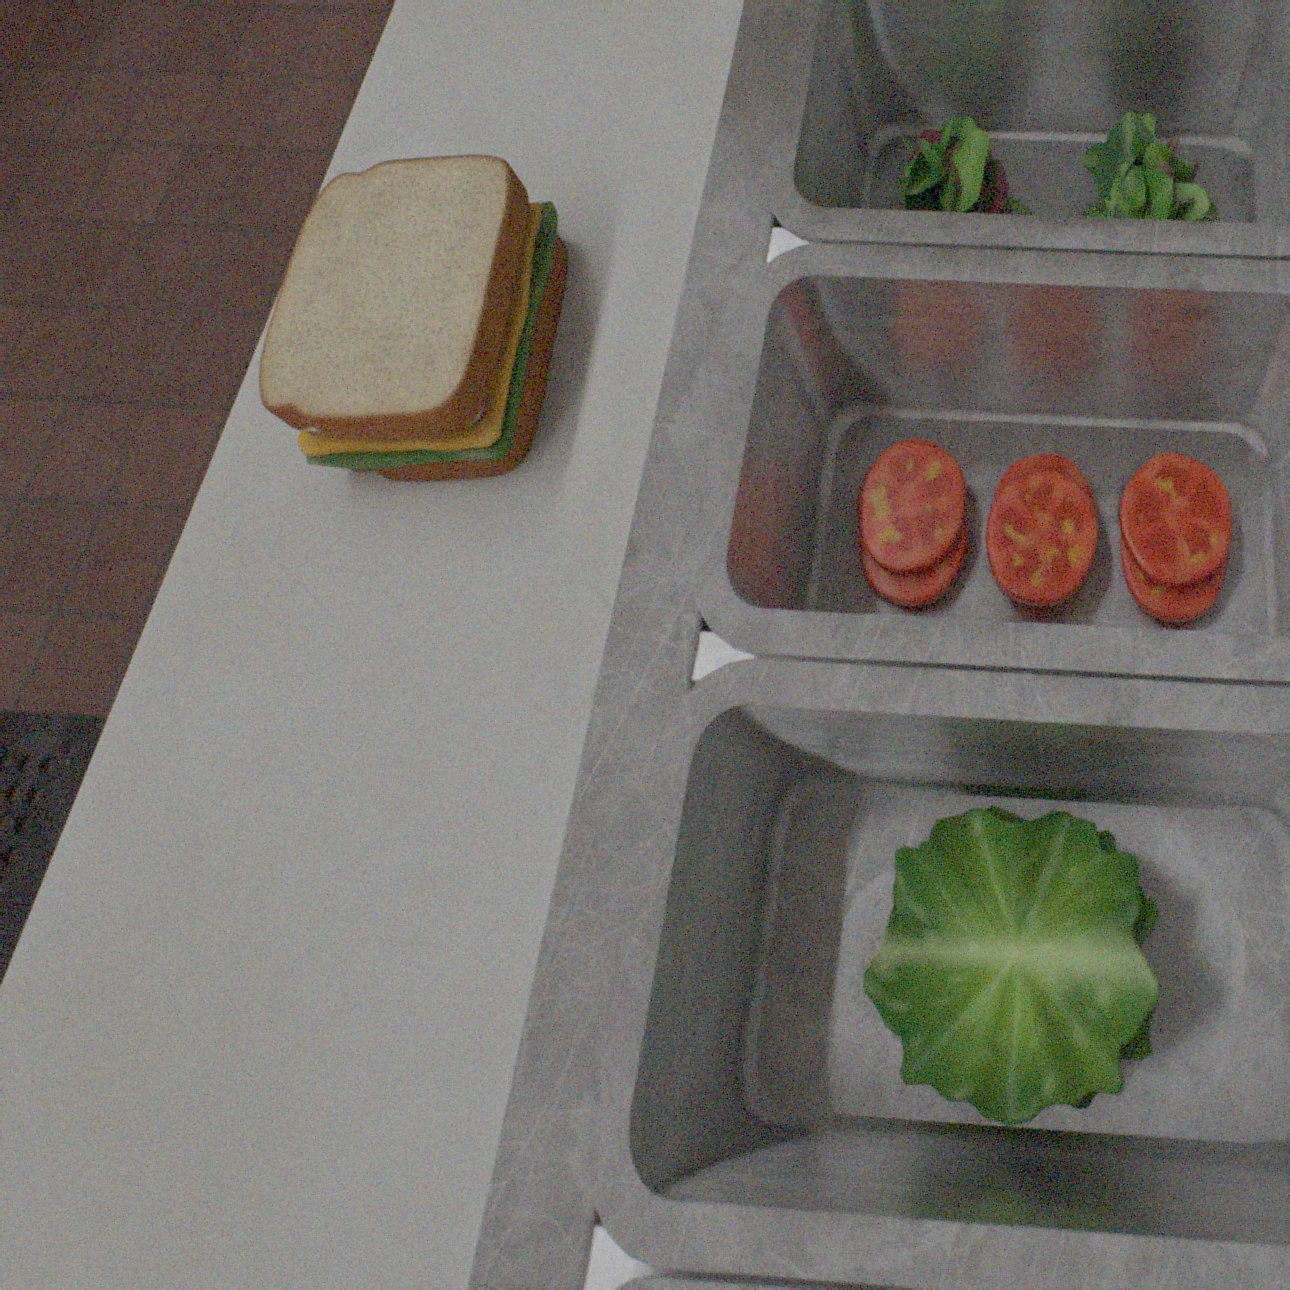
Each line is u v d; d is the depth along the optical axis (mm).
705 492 394
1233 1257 295
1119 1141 390
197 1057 333
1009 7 522
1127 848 434
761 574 421
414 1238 313
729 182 459
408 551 403
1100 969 362
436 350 380
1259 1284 292
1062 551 468
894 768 434
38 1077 331
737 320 425
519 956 344
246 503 413
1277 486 487
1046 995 366
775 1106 397
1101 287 430
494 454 397
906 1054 358
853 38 536
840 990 413
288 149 1670
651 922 333
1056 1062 348
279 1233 314
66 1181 320
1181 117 577
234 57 1753
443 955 345
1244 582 480
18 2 1812
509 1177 308
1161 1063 402
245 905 352
